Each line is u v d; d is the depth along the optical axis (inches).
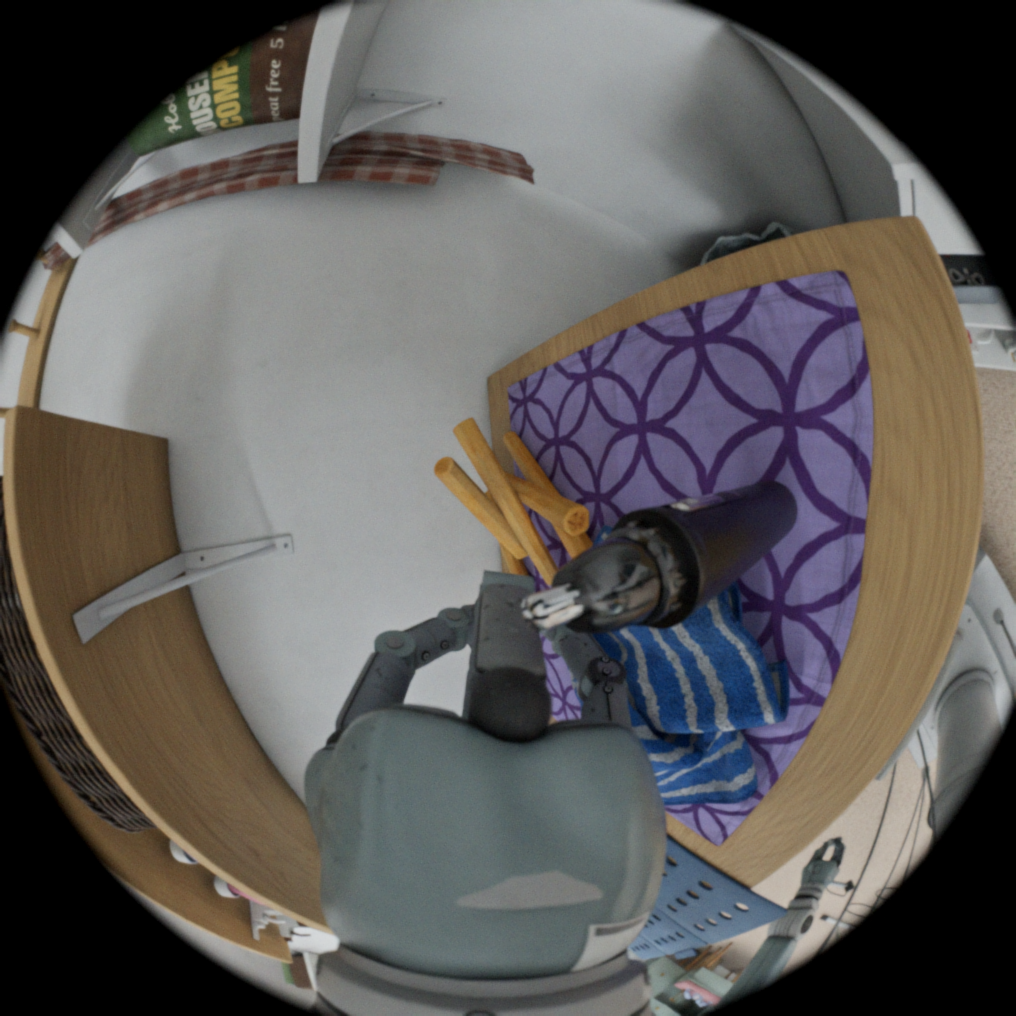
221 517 9.71
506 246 14.52
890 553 2.38
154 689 4.40
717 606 4.70
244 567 10.38
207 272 7.11
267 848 5.05
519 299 15.35
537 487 9.39
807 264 2.54
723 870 3.75
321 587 12.21
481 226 13.59
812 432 3.53
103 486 3.75
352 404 12.17
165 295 6.06
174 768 3.43
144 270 4.60
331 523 12.27
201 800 3.68
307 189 8.35
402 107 6.18
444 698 15.55
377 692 2.95
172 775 3.14
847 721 2.58
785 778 3.43
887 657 2.17
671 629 5.64
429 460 14.14
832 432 3.19
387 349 12.54
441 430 14.25
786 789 3.29
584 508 7.60
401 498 13.70
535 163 12.40
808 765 3.04
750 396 4.47
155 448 6.86
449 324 13.74
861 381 2.48
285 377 10.51
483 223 13.61
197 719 6.12
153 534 6.60
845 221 7.16
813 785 2.72
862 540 2.87
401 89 4.77
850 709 2.61
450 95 5.91
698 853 4.87
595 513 8.94
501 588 3.23
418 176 8.67
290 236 8.90
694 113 5.19
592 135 9.28
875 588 2.61
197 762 4.75
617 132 8.64
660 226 18.27
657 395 6.41
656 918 5.09
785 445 4.05
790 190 7.94
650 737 5.65
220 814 4.09
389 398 12.92
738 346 4.40
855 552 2.99
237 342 9.01
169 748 3.74
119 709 2.42
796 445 3.85
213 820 3.52
